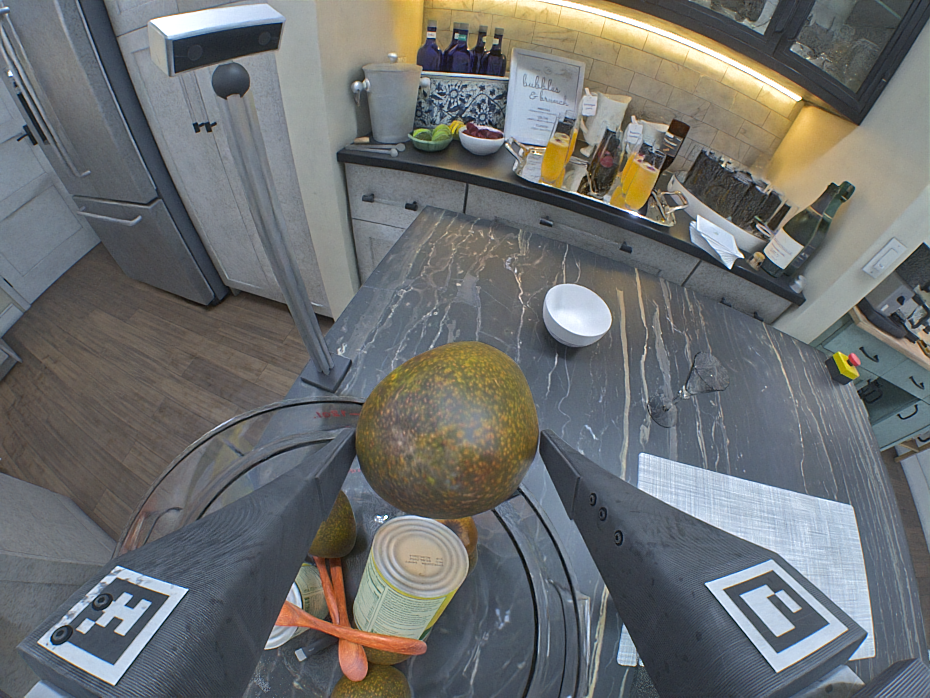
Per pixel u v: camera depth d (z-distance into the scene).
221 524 0.054
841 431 0.506
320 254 1.076
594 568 0.343
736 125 0.830
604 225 0.773
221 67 0.144
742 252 0.748
